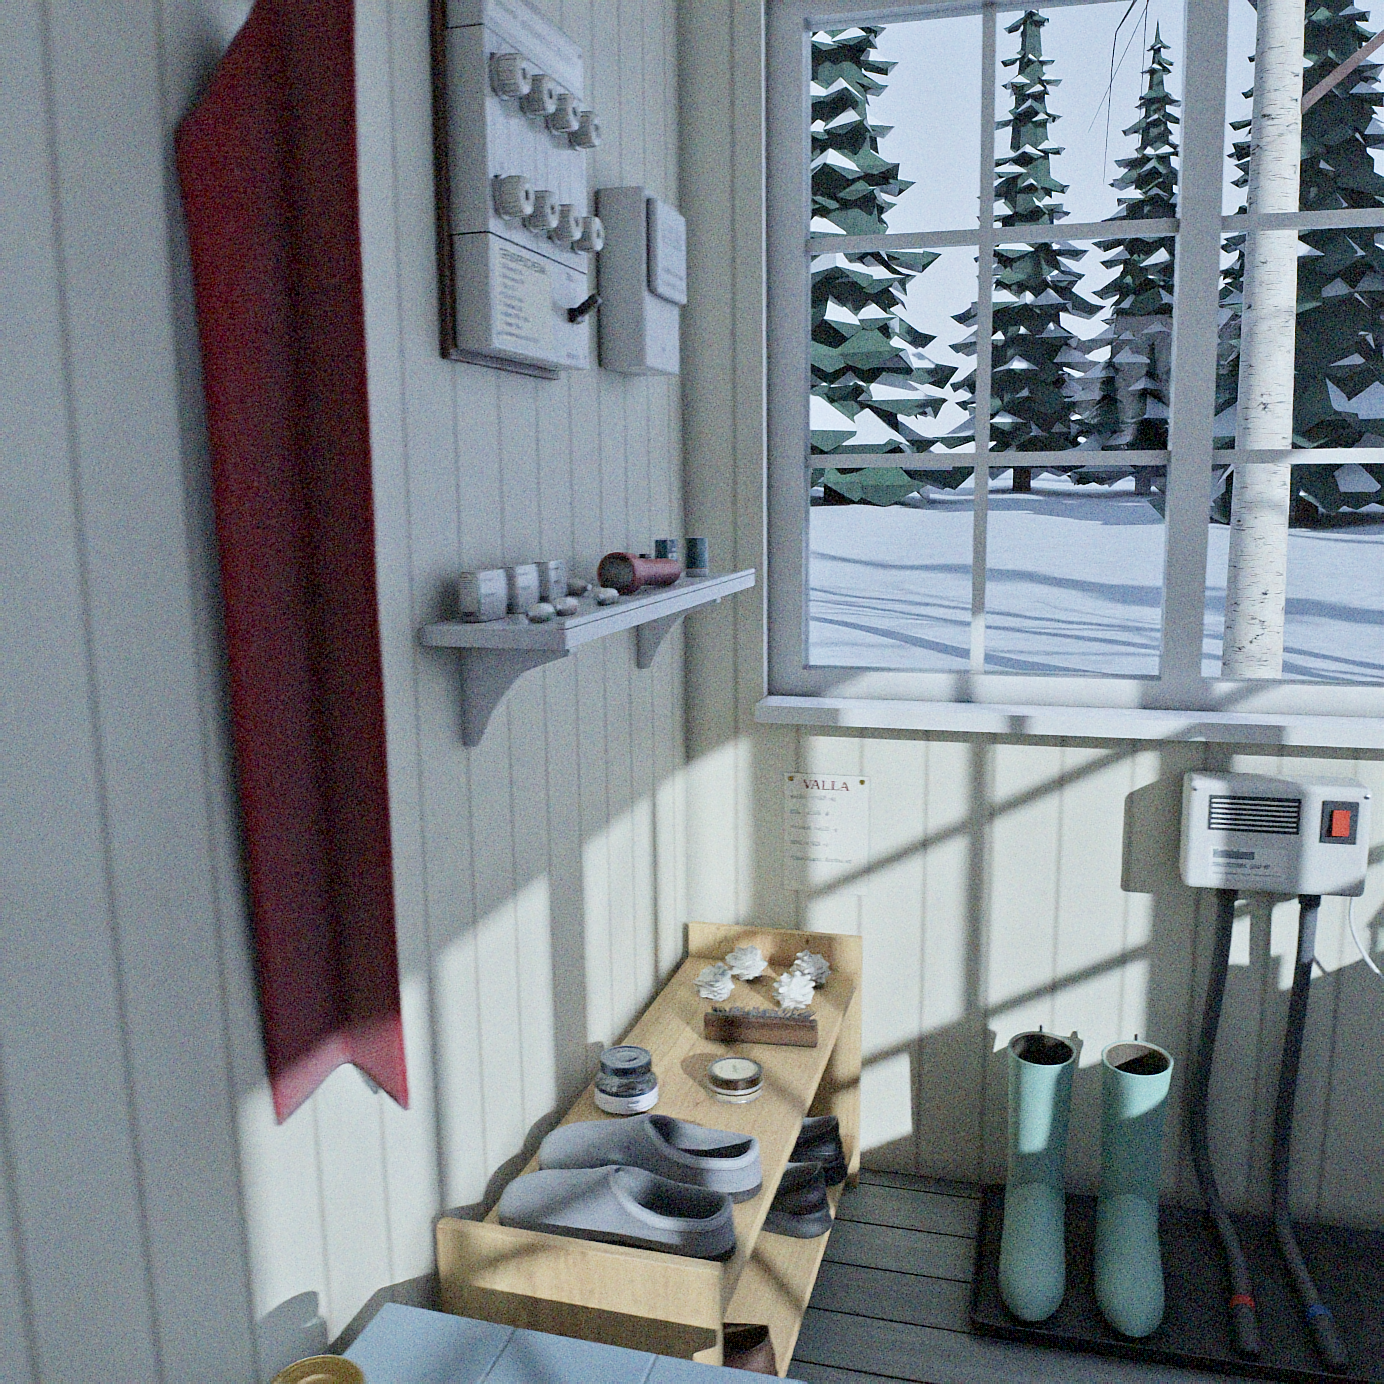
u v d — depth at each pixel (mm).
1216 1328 1775
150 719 880
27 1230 780
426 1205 1308
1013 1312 1792
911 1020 2166
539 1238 1262
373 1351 1094
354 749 995
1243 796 1857
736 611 2141
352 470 932
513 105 1296
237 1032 987
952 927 2121
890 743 2102
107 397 828
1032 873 2069
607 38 1707
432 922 1303
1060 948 2075
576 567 1666
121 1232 863
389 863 997
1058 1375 1694
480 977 1420
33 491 769
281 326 943
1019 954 2096
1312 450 1906
